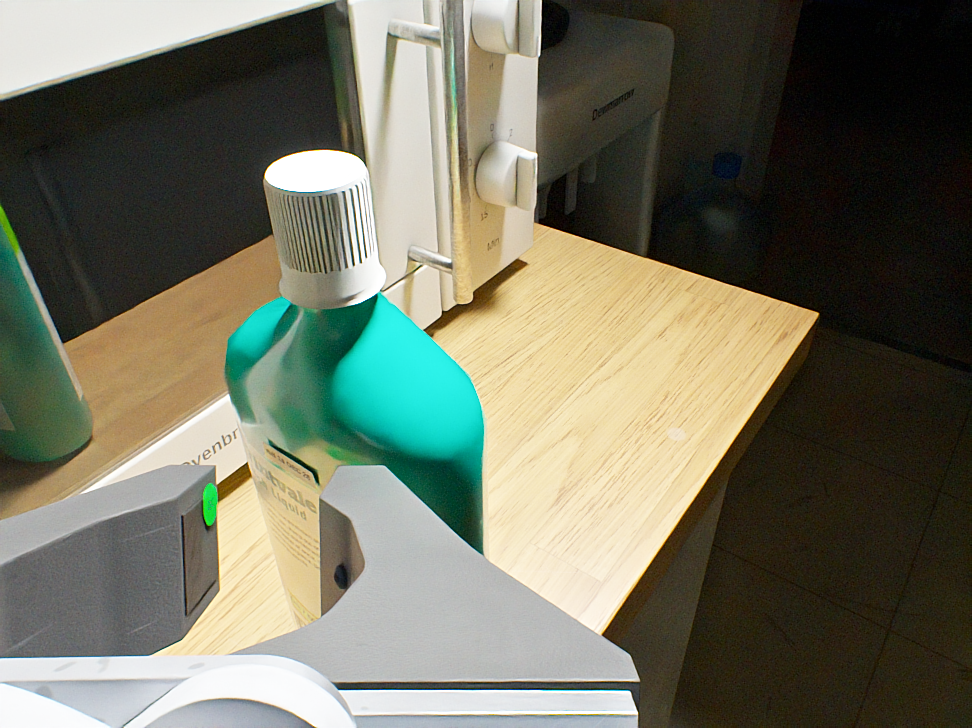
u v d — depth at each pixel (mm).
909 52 3930
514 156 498
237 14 326
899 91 3504
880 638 1379
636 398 489
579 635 84
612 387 497
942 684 1312
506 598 93
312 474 225
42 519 119
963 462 1711
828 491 1648
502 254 572
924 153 2981
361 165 199
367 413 209
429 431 211
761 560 1511
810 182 2800
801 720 1265
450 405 216
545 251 632
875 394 1891
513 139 529
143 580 127
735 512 1605
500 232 558
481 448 227
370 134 415
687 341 535
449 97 395
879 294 2231
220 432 402
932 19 4376
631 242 1049
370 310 217
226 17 322
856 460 1719
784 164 2921
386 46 402
